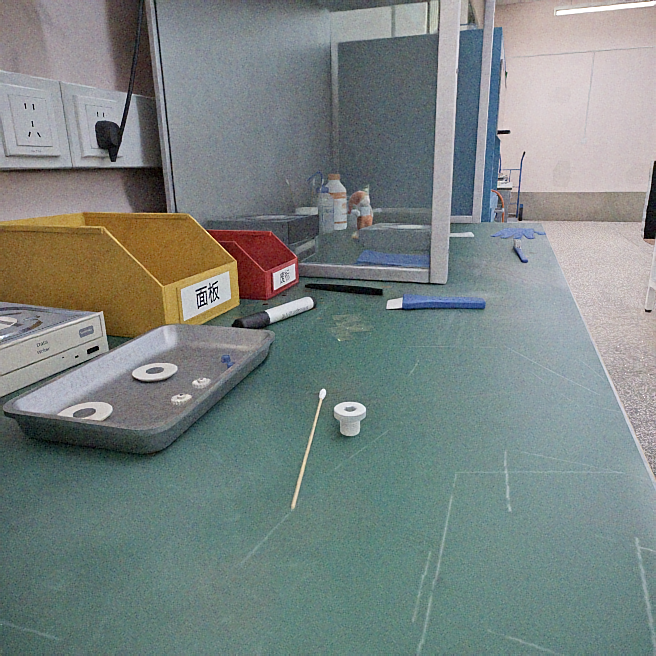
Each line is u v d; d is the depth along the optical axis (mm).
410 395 417
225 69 1043
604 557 243
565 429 360
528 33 8337
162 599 224
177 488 302
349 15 2059
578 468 314
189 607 220
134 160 895
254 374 465
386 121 1706
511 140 8847
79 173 842
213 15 988
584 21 8058
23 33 729
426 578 233
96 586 232
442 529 264
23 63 732
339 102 1737
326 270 851
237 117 1102
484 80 1475
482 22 8284
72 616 216
